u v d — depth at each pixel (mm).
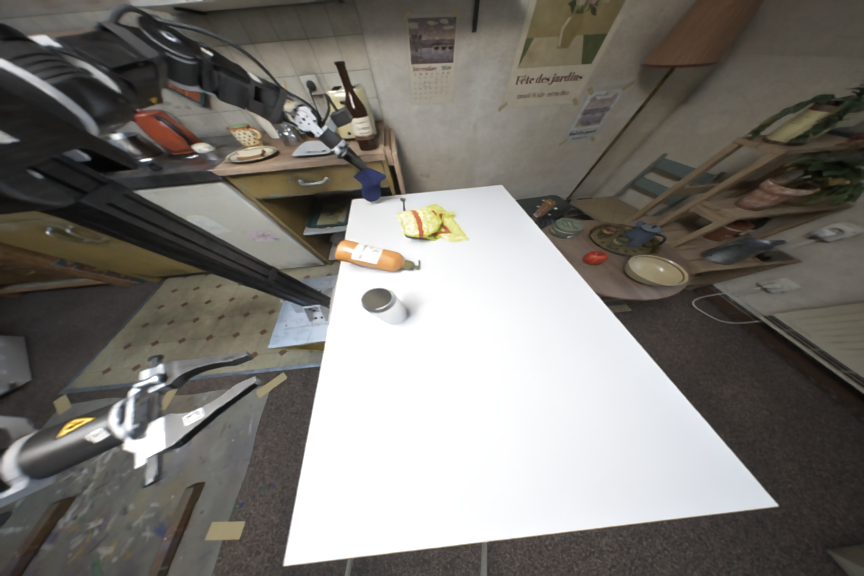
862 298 729
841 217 739
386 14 715
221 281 1440
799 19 705
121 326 1240
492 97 982
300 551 262
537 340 423
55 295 1448
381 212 783
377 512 280
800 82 767
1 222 843
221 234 1040
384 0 687
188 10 612
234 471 773
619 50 868
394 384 385
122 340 1175
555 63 885
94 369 1070
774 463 705
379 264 515
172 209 861
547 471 297
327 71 832
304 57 789
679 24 741
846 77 689
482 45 812
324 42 758
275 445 818
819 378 836
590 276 794
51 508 709
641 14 777
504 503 279
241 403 924
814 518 624
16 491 156
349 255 496
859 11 612
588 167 1437
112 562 648
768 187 653
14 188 176
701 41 723
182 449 826
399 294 522
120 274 1393
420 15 724
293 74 831
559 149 1281
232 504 717
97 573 635
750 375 880
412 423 344
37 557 663
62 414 938
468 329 448
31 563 655
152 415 212
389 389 379
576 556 605
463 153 1240
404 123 1050
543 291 502
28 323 1297
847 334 708
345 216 1257
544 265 557
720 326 1026
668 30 825
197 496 729
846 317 705
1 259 1052
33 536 668
